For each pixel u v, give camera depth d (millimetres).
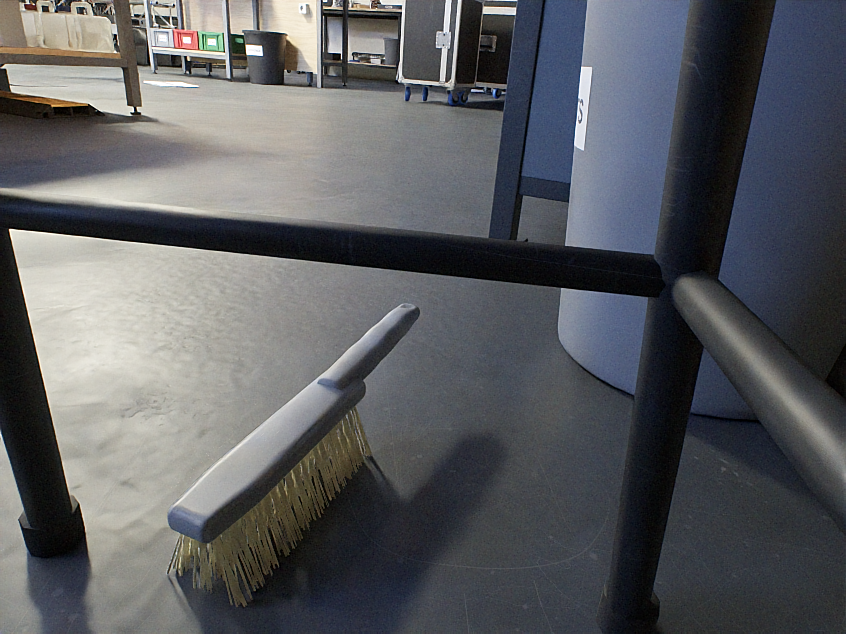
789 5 359
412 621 302
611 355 531
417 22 3794
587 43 502
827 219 411
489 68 4218
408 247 200
